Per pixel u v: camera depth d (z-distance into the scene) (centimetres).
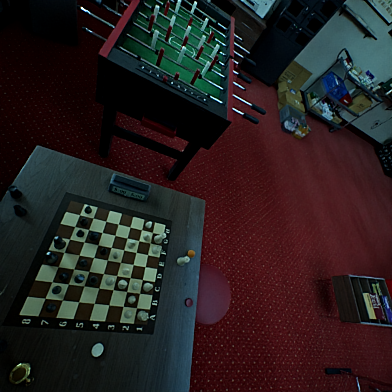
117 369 66.8
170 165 200.9
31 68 175.3
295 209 263.2
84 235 78.3
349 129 475.2
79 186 84.8
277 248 220.9
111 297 74.1
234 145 259.7
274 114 342.2
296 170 302.4
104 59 96.1
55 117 167.4
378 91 394.3
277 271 207.9
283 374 166.6
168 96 109.8
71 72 192.3
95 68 207.5
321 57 353.1
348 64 333.7
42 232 72.6
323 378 181.8
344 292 193.3
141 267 82.9
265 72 350.3
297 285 212.4
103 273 76.0
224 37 173.3
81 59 204.0
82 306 69.3
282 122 336.9
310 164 328.7
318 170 332.6
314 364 183.5
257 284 190.6
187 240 97.1
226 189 222.2
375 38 312.7
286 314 191.7
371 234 326.1
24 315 62.1
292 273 216.0
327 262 249.2
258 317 177.3
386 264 309.5
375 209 369.6
